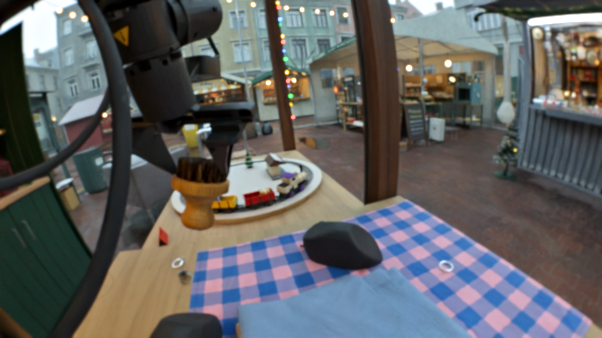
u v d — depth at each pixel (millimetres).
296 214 627
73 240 1095
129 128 68
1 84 703
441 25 3198
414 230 339
